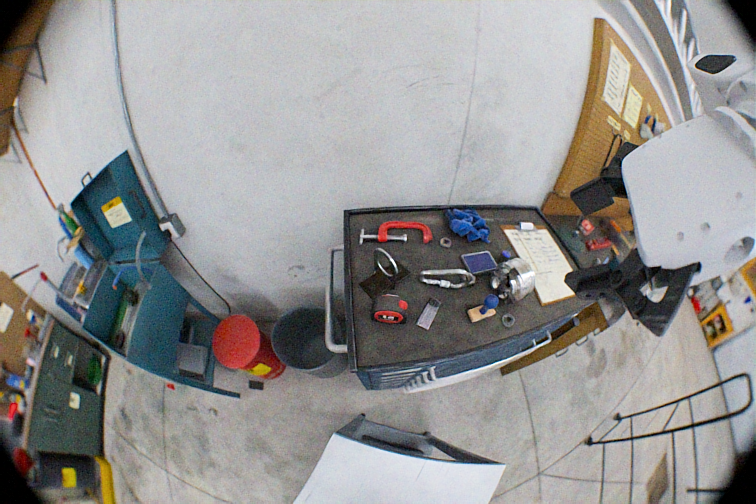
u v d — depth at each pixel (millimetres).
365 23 291
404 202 729
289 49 316
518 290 385
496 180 686
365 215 659
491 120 512
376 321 424
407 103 475
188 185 527
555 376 975
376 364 360
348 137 535
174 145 405
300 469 635
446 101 472
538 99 435
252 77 348
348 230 593
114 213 440
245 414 842
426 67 396
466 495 176
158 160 413
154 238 538
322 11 247
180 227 618
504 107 475
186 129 386
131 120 250
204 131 416
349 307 431
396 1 240
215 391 716
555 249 564
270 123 462
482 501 149
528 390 955
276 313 1258
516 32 269
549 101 432
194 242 721
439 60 379
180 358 759
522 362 898
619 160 83
